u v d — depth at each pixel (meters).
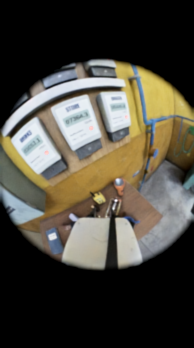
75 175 0.365
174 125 0.789
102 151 0.353
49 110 0.149
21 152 0.126
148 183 1.197
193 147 0.579
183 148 0.780
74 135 0.201
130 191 0.473
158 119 0.371
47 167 0.204
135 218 0.324
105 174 0.482
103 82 0.141
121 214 0.372
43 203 0.240
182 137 0.746
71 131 0.189
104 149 0.352
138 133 0.436
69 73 0.075
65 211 0.468
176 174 1.035
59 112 0.140
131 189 0.481
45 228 0.339
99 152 0.347
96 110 0.230
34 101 0.086
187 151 0.723
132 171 0.669
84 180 0.416
